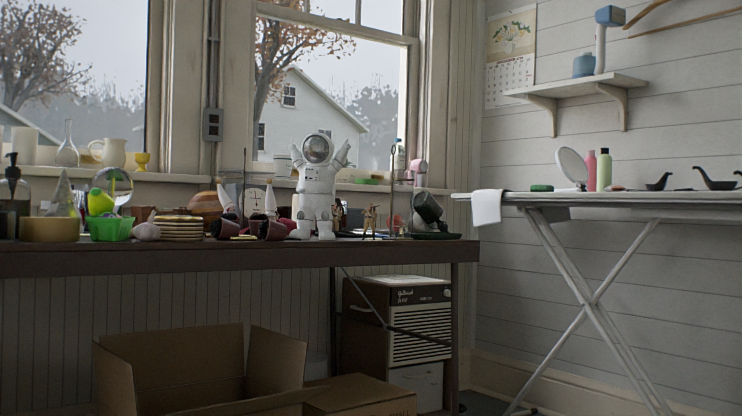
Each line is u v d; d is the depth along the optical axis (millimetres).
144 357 1732
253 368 1871
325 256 1619
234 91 2296
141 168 2092
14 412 1923
